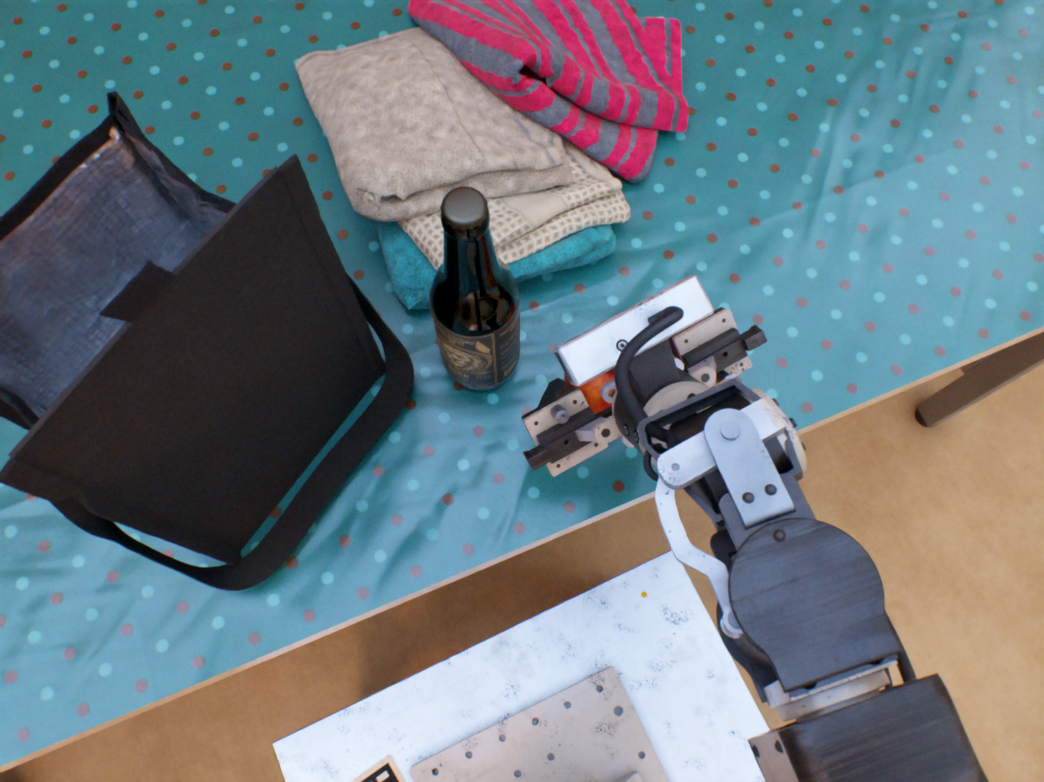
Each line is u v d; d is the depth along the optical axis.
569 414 0.542
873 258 0.695
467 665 0.828
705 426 0.400
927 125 0.740
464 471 0.631
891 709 0.349
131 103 0.737
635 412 0.435
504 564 1.326
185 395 0.422
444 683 0.822
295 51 0.758
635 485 0.629
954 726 0.349
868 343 0.670
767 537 0.374
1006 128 0.740
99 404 0.365
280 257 0.426
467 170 0.624
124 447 0.401
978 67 0.762
